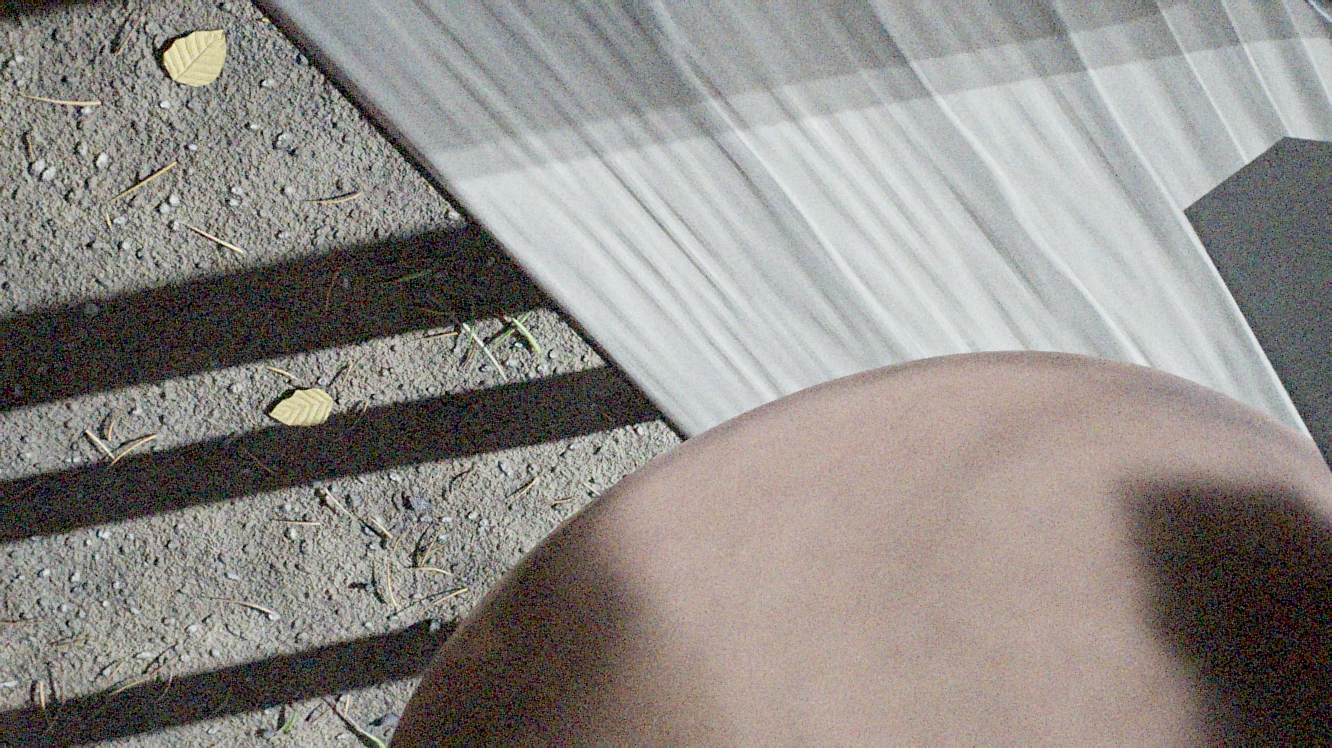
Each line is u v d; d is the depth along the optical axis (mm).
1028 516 85
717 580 86
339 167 1183
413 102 198
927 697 79
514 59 198
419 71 196
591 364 1300
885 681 80
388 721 1451
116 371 1231
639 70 201
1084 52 210
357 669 1422
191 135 1149
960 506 85
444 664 96
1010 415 90
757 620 84
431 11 193
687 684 83
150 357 1230
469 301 1254
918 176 216
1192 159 222
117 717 1400
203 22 1111
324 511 1332
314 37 192
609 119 204
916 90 209
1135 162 220
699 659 84
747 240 216
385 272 1231
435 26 194
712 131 207
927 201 218
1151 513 85
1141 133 218
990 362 96
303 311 1234
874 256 221
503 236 210
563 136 204
